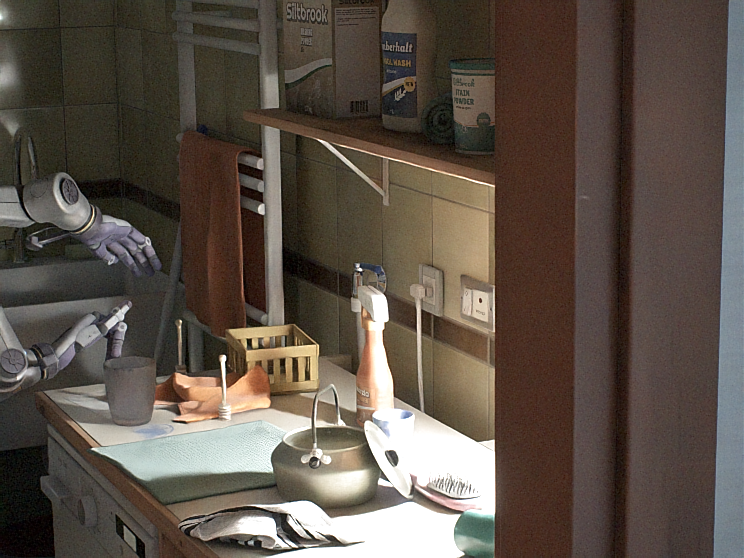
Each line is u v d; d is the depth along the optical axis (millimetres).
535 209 1044
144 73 4293
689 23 996
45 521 4347
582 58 986
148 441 2717
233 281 3470
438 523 2343
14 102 4411
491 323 2732
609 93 998
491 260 2733
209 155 3548
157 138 4248
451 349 2896
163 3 4103
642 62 987
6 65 4386
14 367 2875
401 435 2618
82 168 4517
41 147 4461
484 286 2741
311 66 2912
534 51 1027
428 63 2660
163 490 2477
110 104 4519
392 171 3035
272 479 2522
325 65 2867
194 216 3635
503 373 1101
